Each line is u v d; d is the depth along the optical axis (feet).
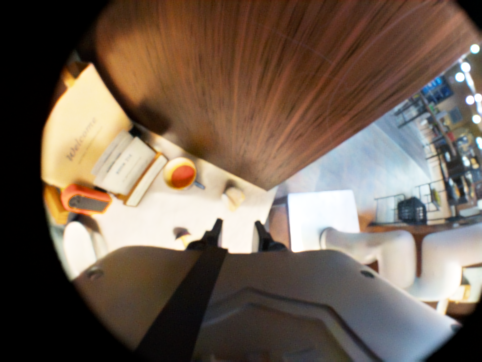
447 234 0.548
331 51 0.165
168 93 0.374
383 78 0.166
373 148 6.633
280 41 0.175
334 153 5.312
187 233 0.697
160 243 0.665
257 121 0.367
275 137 0.403
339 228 1.713
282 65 0.211
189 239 0.748
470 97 8.962
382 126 8.137
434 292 0.429
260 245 0.269
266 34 0.170
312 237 1.538
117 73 0.326
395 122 9.662
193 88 0.325
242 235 0.881
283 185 4.035
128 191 0.604
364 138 6.601
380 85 0.177
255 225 0.343
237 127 0.425
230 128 0.444
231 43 0.195
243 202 0.962
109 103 0.437
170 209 0.763
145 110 0.553
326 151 0.375
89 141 0.378
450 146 7.578
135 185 0.609
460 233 0.469
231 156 0.664
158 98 0.418
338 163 5.203
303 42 0.167
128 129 0.664
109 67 0.294
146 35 0.182
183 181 0.780
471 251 0.339
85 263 0.284
